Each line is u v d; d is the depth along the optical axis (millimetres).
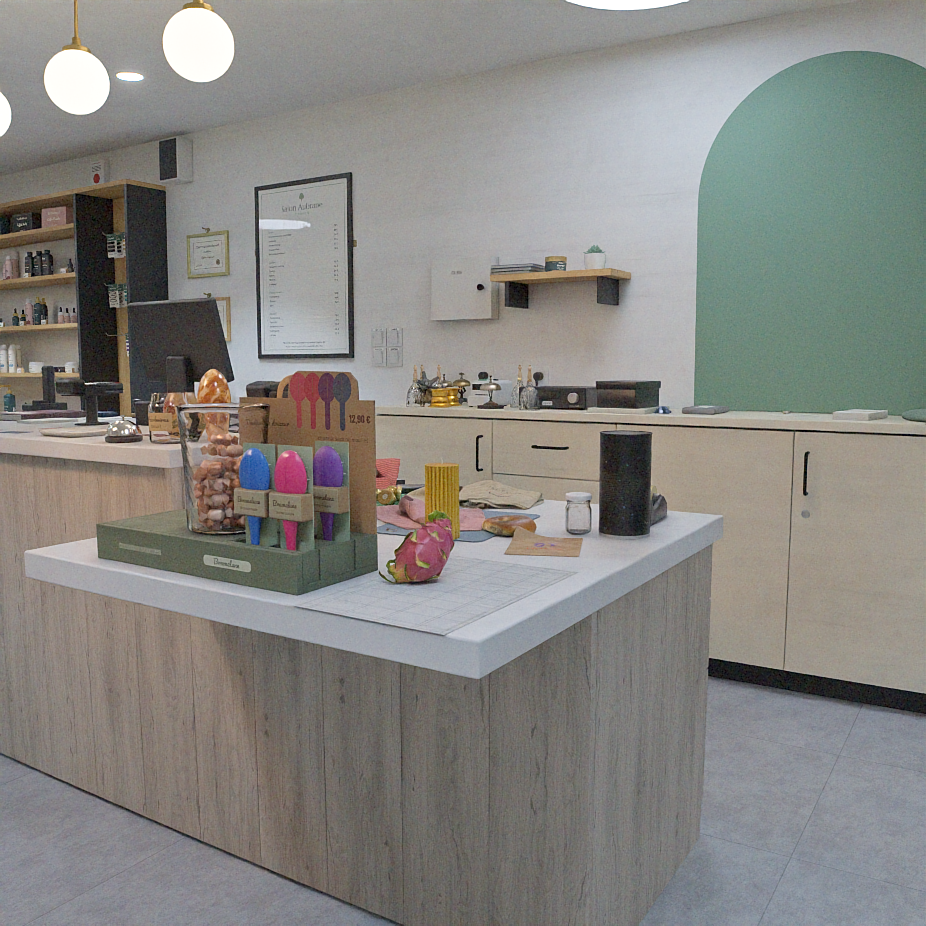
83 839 1992
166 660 1975
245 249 4527
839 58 2951
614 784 1529
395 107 3956
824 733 2568
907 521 2620
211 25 2092
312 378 1472
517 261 3705
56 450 2074
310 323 4326
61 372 5156
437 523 1360
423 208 3928
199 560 1391
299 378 1488
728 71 3172
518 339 3737
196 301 2391
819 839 1988
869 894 1770
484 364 3837
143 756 2058
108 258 5035
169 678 1976
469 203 3801
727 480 2901
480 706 1532
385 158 4011
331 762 1734
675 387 3395
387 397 4132
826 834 2009
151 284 4766
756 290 3179
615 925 1581
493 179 3728
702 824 2066
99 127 4517
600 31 3242
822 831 2022
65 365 5070
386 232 4047
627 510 1681
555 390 3348
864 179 2950
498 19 3129
